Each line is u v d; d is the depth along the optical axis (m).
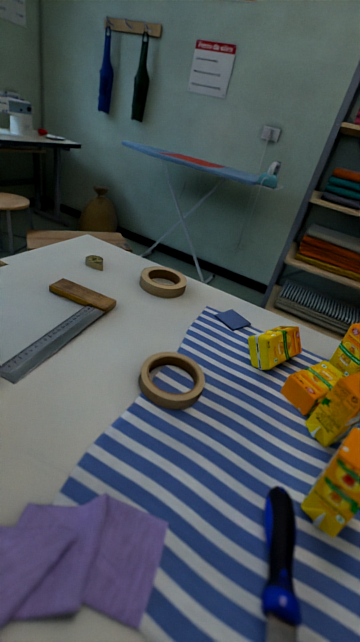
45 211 2.990
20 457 0.333
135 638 0.236
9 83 2.530
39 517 0.282
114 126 2.598
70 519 0.290
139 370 0.480
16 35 2.434
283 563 0.276
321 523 0.326
